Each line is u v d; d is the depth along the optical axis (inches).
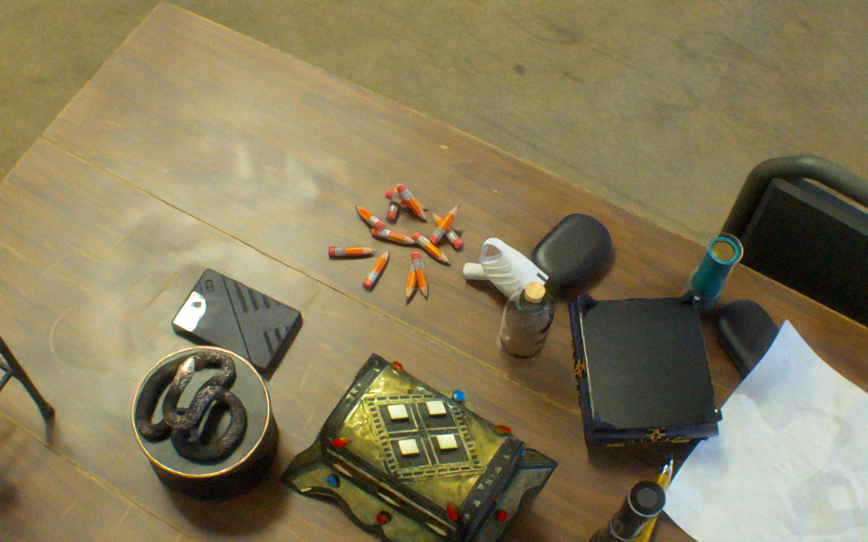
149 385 31.40
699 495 33.33
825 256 38.97
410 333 35.89
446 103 79.60
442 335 35.91
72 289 36.14
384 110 40.48
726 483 33.58
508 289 35.66
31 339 35.10
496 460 30.11
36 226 37.34
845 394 35.30
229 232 37.54
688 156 78.23
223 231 37.55
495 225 38.14
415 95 79.86
